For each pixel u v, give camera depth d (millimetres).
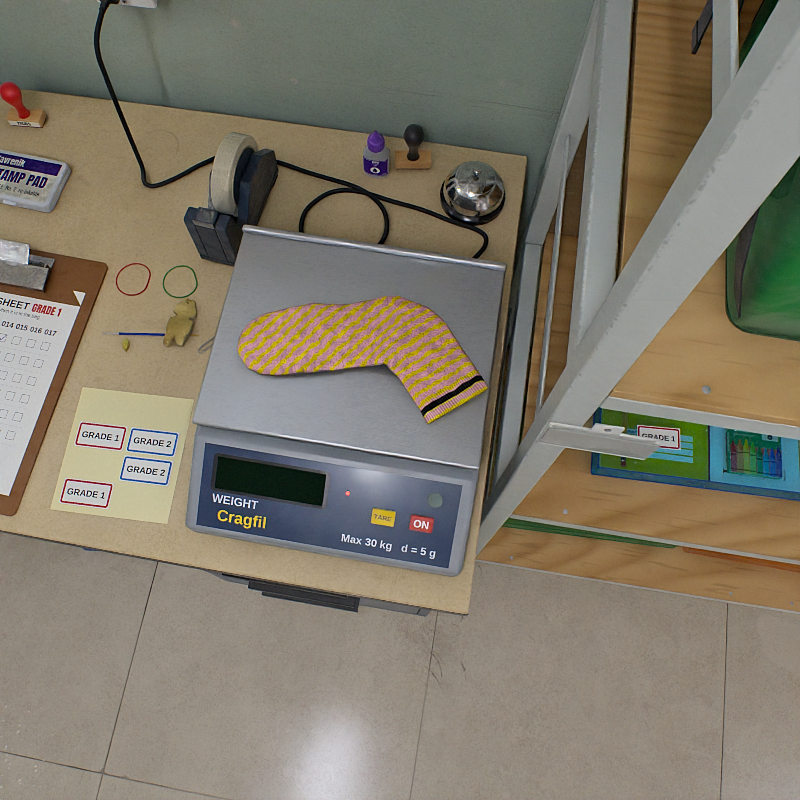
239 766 1417
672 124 618
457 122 986
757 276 507
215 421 745
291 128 993
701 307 561
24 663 1477
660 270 374
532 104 931
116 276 917
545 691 1465
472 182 909
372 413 748
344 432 741
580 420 601
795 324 526
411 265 805
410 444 738
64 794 1397
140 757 1420
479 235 938
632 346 460
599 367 498
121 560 1548
